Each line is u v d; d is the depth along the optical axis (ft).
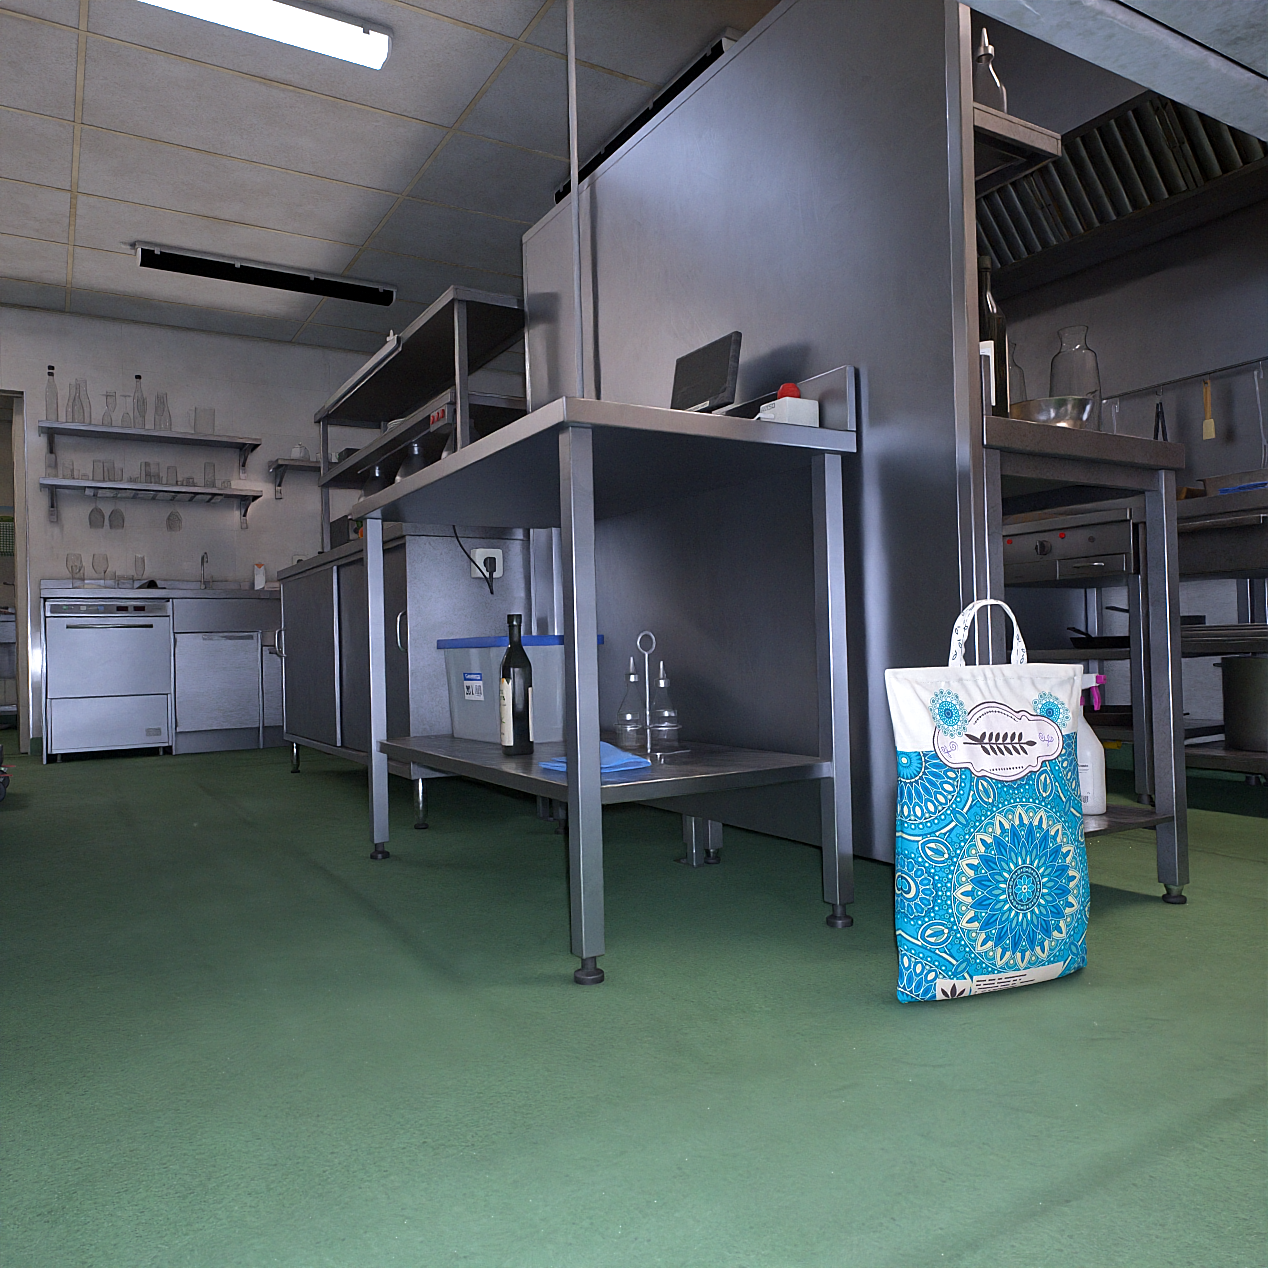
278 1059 4.119
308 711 13.020
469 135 12.523
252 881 7.407
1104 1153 3.204
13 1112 3.707
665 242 7.672
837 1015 4.437
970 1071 3.831
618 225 8.291
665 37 10.646
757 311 6.699
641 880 7.102
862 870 7.236
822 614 5.865
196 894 7.047
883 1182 3.063
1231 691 9.500
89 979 5.229
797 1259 2.693
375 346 21.006
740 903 6.399
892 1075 3.812
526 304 9.880
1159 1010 4.407
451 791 11.918
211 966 5.388
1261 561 8.719
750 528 6.802
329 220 14.888
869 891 6.623
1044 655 10.881
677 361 7.031
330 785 12.772
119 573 18.858
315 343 20.706
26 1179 3.225
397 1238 2.838
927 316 5.415
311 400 20.793
